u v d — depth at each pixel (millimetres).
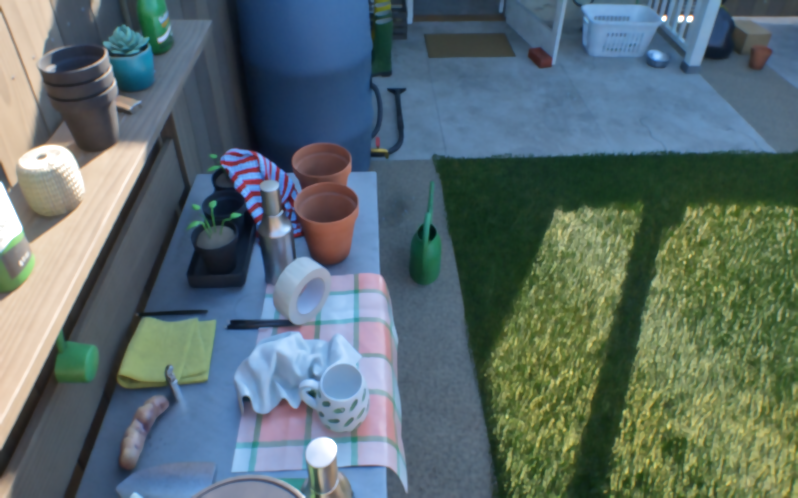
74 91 832
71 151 912
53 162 757
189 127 1750
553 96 3953
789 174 3281
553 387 2162
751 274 2629
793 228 2910
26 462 814
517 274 2603
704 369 2222
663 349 2310
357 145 2528
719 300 2520
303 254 1349
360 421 975
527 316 2426
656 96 3975
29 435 832
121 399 1048
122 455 925
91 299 1036
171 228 1575
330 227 1226
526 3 4567
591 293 2525
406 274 2602
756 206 3043
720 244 2768
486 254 2716
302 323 1174
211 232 1259
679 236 2838
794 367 2241
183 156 1493
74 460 946
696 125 3682
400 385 2152
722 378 2208
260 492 696
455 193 3053
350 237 1304
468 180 3179
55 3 1001
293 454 971
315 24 2129
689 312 2455
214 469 927
